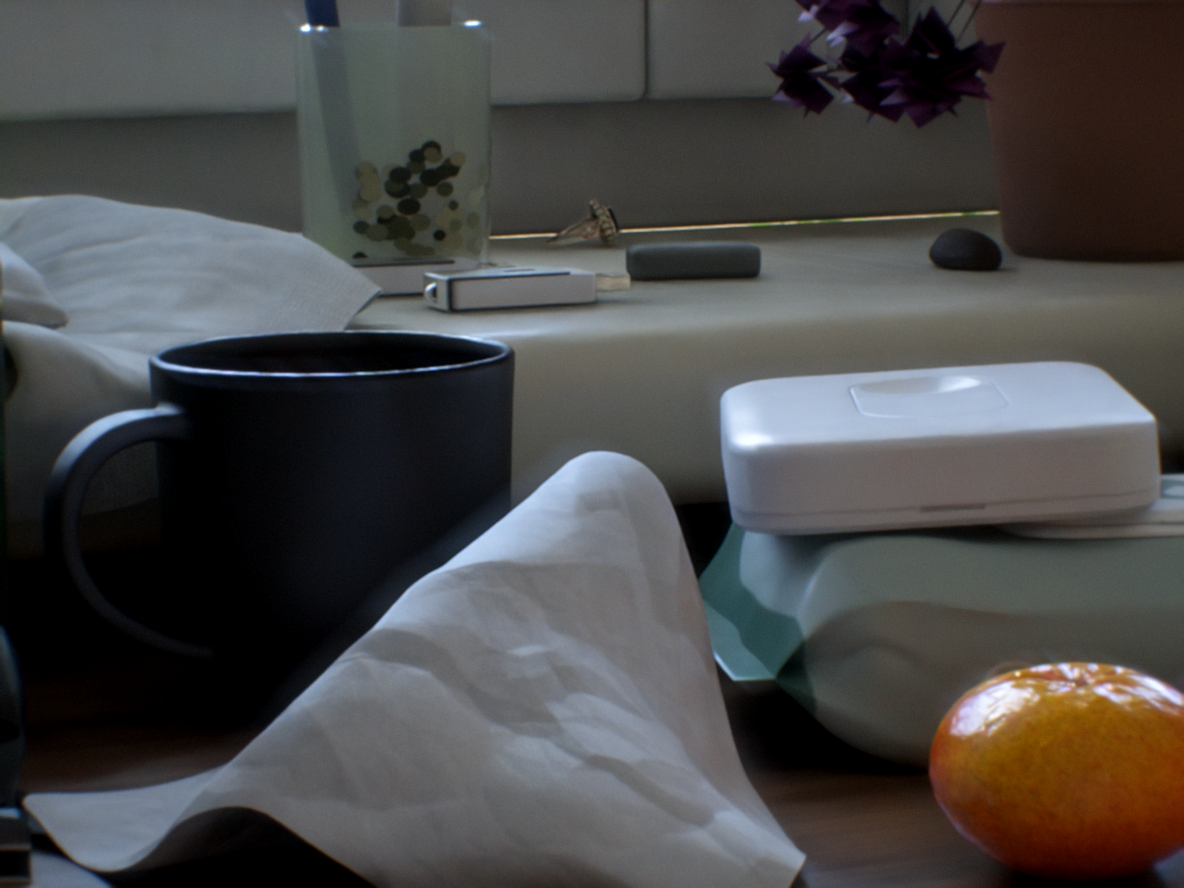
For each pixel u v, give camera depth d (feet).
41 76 3.779
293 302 3.117
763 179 4.239
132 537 2.991
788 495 2.632
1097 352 3.350
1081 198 3.708
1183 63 3.653
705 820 2.229
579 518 2.425
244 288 3.141
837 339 3.243
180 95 3.845
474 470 2.760
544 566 2.375
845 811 2.498
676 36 4.079
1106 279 3.546
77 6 3.784
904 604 2.574
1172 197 3.694
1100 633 2.596
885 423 2.671
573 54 4.029
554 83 4.024
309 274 3.159
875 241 4.003
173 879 2.339
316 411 2.689
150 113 3.839
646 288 3.511
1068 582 2.615
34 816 2.511
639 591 2.416
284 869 2.361
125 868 2.312
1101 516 2.636
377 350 2.972
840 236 4.072
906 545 2.619
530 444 3.121
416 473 2.720
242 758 2.232
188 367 2.896
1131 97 3.660
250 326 3.076
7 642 2.490
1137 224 3.700
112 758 2.685
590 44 4.036
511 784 2.208
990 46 3.566
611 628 2.375
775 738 2.725
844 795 2.544
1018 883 2.305
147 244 3.245
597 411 3.143
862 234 4.095
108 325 3.097
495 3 3.981
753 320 3.236
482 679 2.269
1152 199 3.692
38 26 3.770
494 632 2.308
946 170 4.340
